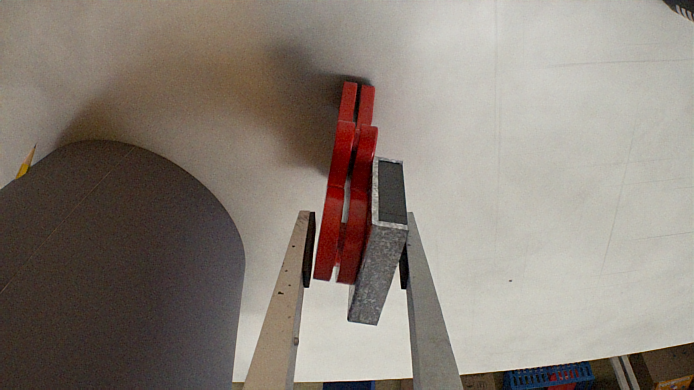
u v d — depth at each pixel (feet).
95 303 0.500
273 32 0.659
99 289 0.518
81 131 0.782
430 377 0.389
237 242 0.879
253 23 0.652
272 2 0.632
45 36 0.670
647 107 0.680
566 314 0.998
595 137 0.723
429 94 0.703
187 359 0.573
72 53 0.689
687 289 0.934
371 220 0.460
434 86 0.695
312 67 0.690
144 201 0.686
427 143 0.756
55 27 0.661
